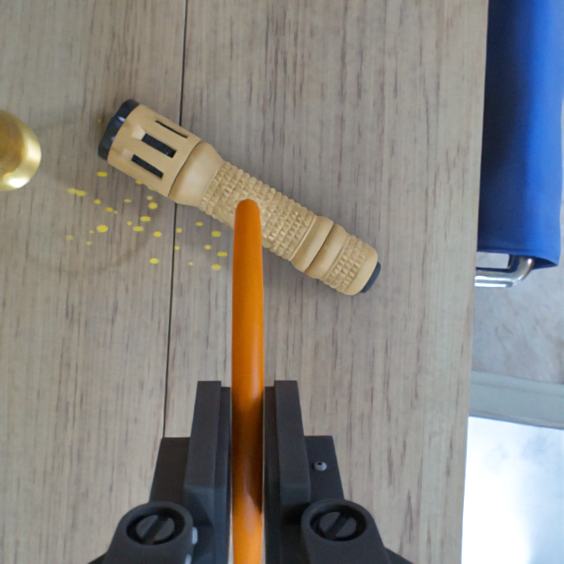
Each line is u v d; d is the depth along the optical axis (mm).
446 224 374
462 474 373
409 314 372
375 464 370
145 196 364
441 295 373
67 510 360
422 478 371
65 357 361
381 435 370
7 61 361
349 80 371
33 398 360
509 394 1016
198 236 366
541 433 540
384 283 371
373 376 370
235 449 156
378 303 371
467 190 375
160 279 364
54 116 362
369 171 371
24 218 360
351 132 371
